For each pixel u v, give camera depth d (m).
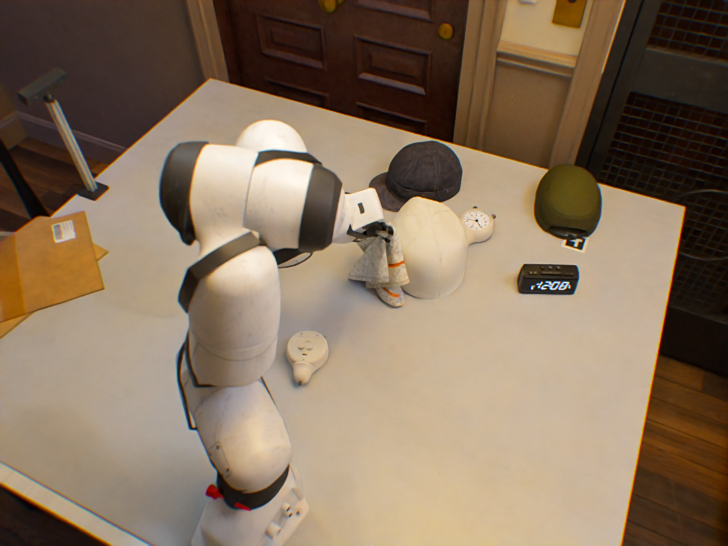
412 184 1.575
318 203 0.679
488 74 1.686
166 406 1.246
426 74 1.871
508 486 1.131
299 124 1.873
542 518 1.092
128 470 1.159
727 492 1.870
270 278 0.678
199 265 0.653
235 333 0.688
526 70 1.653
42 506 1.119
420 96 1.941
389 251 1.351
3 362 1.320
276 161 0.693
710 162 2.753
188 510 1.108
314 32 1.961
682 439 1.984
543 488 1.127
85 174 1.617
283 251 1.063
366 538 1.073
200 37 2.078
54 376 1.296
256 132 0.767
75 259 1.504
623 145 2.884
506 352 1.323
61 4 2.301
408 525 1.087
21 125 3.033
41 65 2.634
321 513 1.102
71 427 1.218
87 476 1.152
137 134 2.677
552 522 1.087
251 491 0.984
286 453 0.812
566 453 1.171
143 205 1.642
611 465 1.155
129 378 1.291
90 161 2.952
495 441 1.189
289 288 1.447
